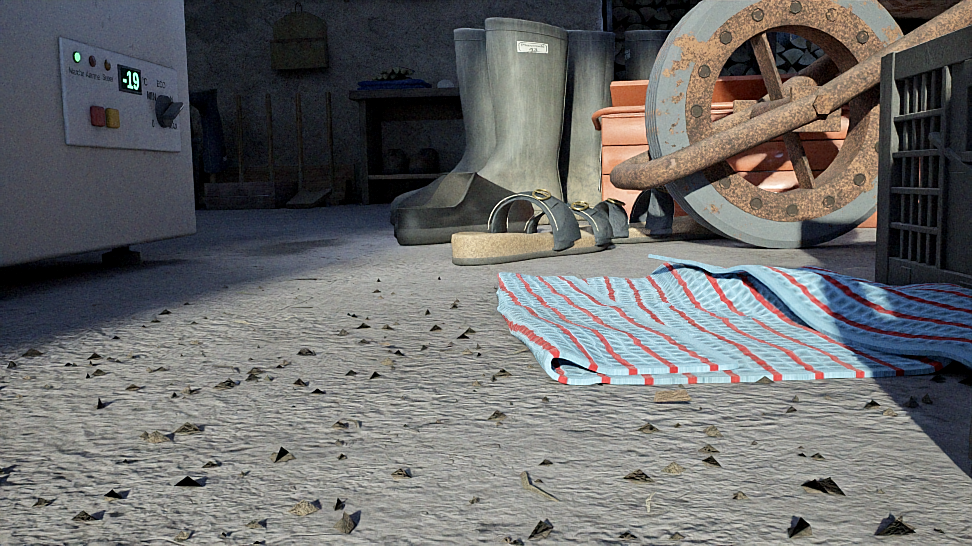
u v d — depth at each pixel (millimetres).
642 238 1211
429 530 236
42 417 360
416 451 305
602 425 332
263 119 3797
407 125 3753
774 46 6062
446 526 239
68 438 329
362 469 287
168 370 448
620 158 1530
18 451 314
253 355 483
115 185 905
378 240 1387
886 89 642
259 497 264
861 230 1382
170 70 1032
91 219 856
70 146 819
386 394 388
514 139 1688
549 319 523
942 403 352
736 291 598
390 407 365
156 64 997
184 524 244
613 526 236
